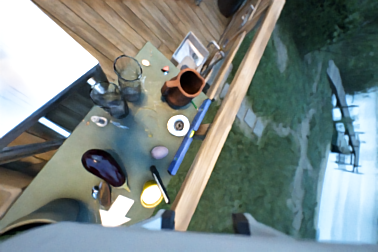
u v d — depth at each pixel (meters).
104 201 0.377
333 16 3.280
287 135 3.771
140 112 0.469
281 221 3.548
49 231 0.055
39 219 0.249
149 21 1.188
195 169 0.411
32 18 0.301
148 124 0.484
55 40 0.323
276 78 3.433
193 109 0.592
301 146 4.484
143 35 1.161
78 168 0.376
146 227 0.075
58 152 0.353
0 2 0.275
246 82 0.550
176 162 0.492
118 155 0.431
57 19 0.866
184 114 0.567
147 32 1.179
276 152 3.382
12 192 0.509
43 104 0.313
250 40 2.761
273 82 3.325
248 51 0.582
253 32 2.842
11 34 0.284
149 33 1.189
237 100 0.519
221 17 1.681
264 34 0.625
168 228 0.083
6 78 0.281
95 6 0.972
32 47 0.302
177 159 0.500
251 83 2.818
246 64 0.550
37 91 0.307
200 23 1.501
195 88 0.447
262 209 2.998
